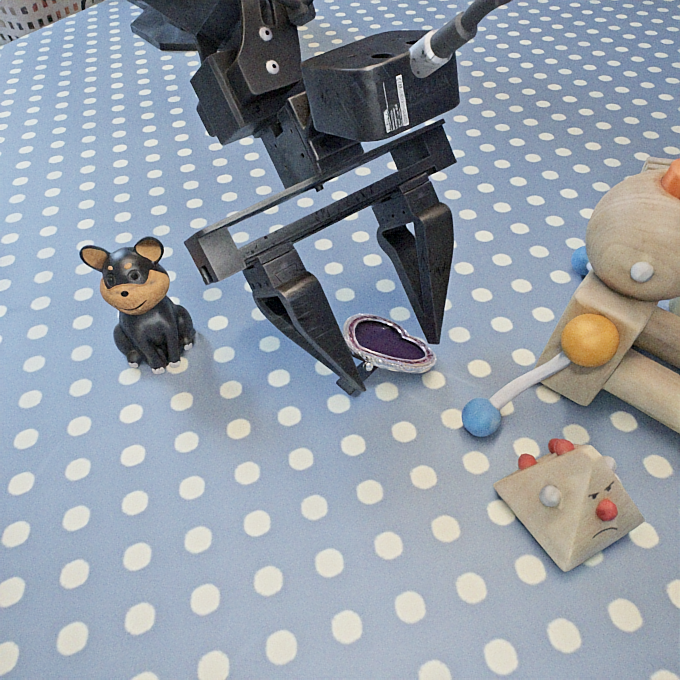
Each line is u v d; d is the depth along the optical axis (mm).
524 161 497
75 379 352
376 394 334
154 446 317
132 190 493
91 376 353
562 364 286
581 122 538
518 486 271
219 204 473
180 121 575
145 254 322
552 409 322
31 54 713
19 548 280
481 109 564
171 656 245
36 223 466
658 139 512
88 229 457
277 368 351
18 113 603
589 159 495
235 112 270
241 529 282
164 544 279
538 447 306
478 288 391
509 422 317
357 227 444
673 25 686
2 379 355
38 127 580
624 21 701
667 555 265
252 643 247
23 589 267
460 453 305
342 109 209
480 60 642
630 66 615
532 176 481
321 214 289
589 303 276
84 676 241
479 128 539
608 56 635
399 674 237
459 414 322
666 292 259
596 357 263
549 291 386
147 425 327
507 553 268
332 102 212
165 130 564
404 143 330
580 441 307
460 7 758
